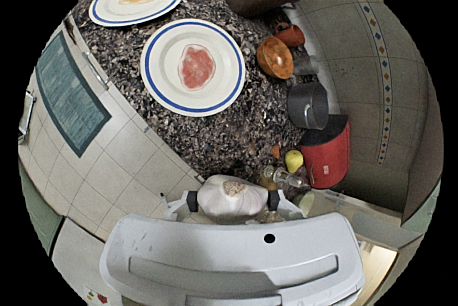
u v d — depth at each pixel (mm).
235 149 370
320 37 338
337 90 460
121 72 193
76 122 619
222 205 122
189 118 292
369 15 124
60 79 423
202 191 130
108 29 142
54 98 427
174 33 217
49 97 382
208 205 122
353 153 615
